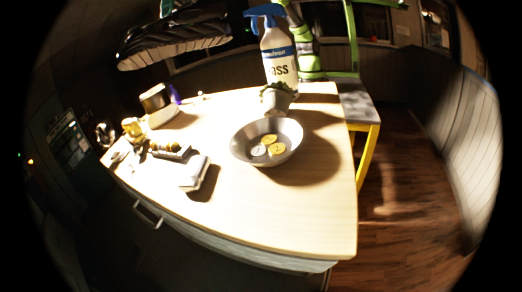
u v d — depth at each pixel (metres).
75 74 1.579
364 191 0.983
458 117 0.506
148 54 0.205
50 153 0.612
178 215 0.171
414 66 1.170
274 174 0.189
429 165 0.860
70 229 0.509
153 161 0.279
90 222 1.100
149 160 0.287
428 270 0.262
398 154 1.117
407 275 0.353
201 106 0.473
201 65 2.355
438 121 0.861
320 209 0.138
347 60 1.639
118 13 1.113
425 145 1.042
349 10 0.408
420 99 1.201
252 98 0.414
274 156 0.209
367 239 0.699
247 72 2.226
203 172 0.201
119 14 1.166
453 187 0.541
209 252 0.880
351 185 0.148
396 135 1.310
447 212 0.453
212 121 0.355
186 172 0.201
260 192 0.172
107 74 3.143
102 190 1.467
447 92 0.624
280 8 0.224
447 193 0.558
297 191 0.162
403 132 1.306
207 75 2.451
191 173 0.196
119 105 3.893
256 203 0.162
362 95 0.578
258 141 0.244
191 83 2.654
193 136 0.319
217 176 0.208
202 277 0.719
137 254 0.913
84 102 2.471
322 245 0.108
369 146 0.488
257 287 0.644
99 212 1.273
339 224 0.119
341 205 0.134
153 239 0.980
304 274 0.585
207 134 0.310
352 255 0.092
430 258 0.320
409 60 1.204
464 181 0.384
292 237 0.122
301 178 0.175
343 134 0.217
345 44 1.512
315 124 0.253
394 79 1.488
